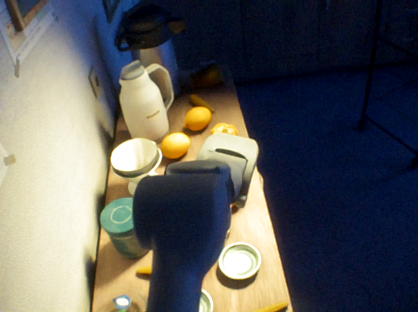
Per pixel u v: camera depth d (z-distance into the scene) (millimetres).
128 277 824
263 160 2295
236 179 420
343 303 1531
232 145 529
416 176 2010
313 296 1584
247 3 2444
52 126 780
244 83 2992
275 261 808
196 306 242
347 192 2009
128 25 1131
